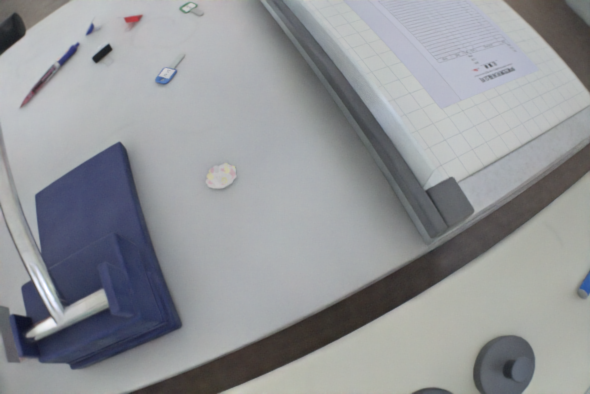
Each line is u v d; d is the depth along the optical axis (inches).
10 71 16.17
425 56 13.61
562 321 10.36
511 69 13.57
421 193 9.97
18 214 6.93
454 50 13.82
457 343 10.33
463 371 9.98
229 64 14.89
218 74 14.68
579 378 9.48
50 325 7.33
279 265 11.72
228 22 16.02
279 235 12.08
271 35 15.54
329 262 11.75
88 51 15.92
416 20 14.50
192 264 11.71
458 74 13.29
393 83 13.04
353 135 13.46
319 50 11.95
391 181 11.94
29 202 12.58
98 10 17.49
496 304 10.74
